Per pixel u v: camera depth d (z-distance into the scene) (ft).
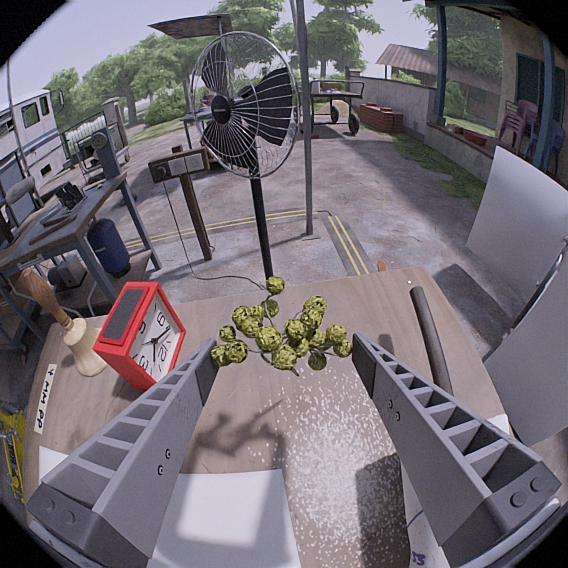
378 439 0.696
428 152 10.639
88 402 0.785
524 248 3.274
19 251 2.406
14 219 5.243
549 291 1.750
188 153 3.634
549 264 2.794
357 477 0.617
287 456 0.686
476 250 4.454
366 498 0.559
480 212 4.031
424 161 9.562
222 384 0.870
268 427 0.757
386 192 7.296
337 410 0.783
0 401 1.977
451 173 8.682
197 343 0.994
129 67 26.709
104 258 3.934
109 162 3.440
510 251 3.616
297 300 1.122
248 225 6.297
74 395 0.798
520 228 3.238
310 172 4.757
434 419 0.209
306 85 3.494
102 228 3.673
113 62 23.738
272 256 5.434
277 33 44.331
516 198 3.104
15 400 2.868
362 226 6.035
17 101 5.515
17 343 3.388
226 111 1.649
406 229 5.904
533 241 3.032
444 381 0.602
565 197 2.080
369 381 0.364
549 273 1.963
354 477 0.613
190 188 4.245
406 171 8.582
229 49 34.288
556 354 1.704
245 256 5.492
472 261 5.008
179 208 7.372
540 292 2.074
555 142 6.277
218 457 0.684
